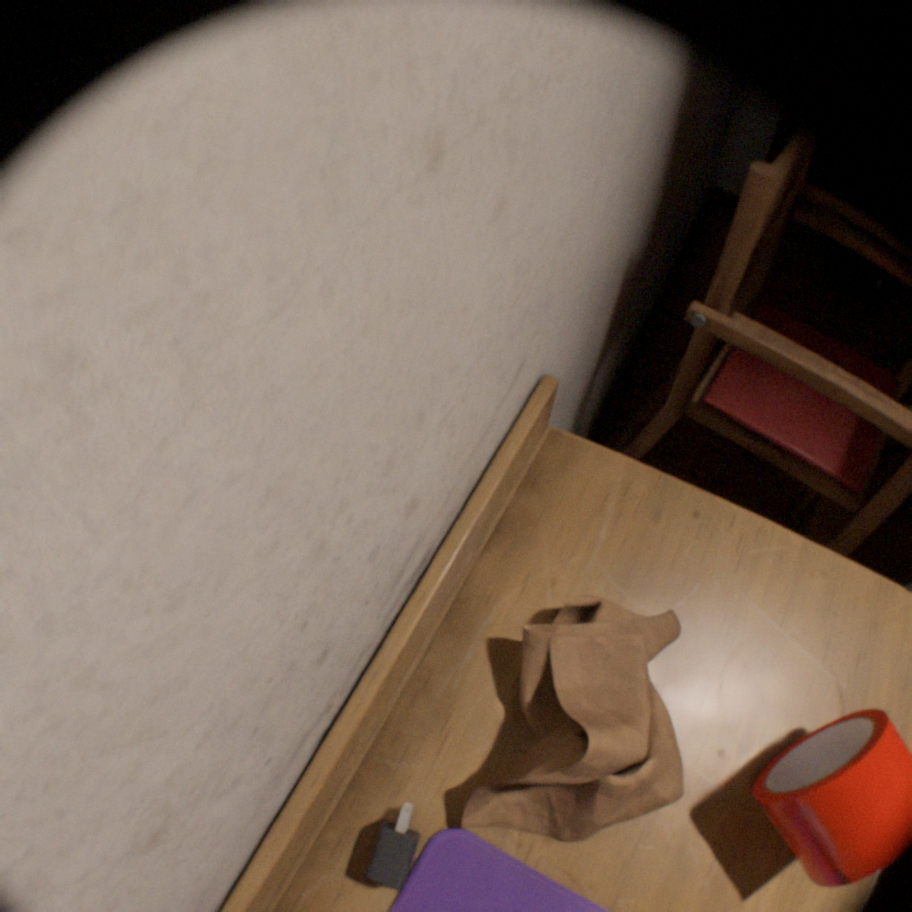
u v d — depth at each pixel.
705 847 0.310
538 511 0.418
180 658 0.138
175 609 0.127
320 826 0.335
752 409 0.685
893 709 0.331
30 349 0.067
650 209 0.555
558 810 0.316
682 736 0.340
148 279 0.080
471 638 0.380
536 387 0.414
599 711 0.304
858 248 0.607
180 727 0.153
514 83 0.152
